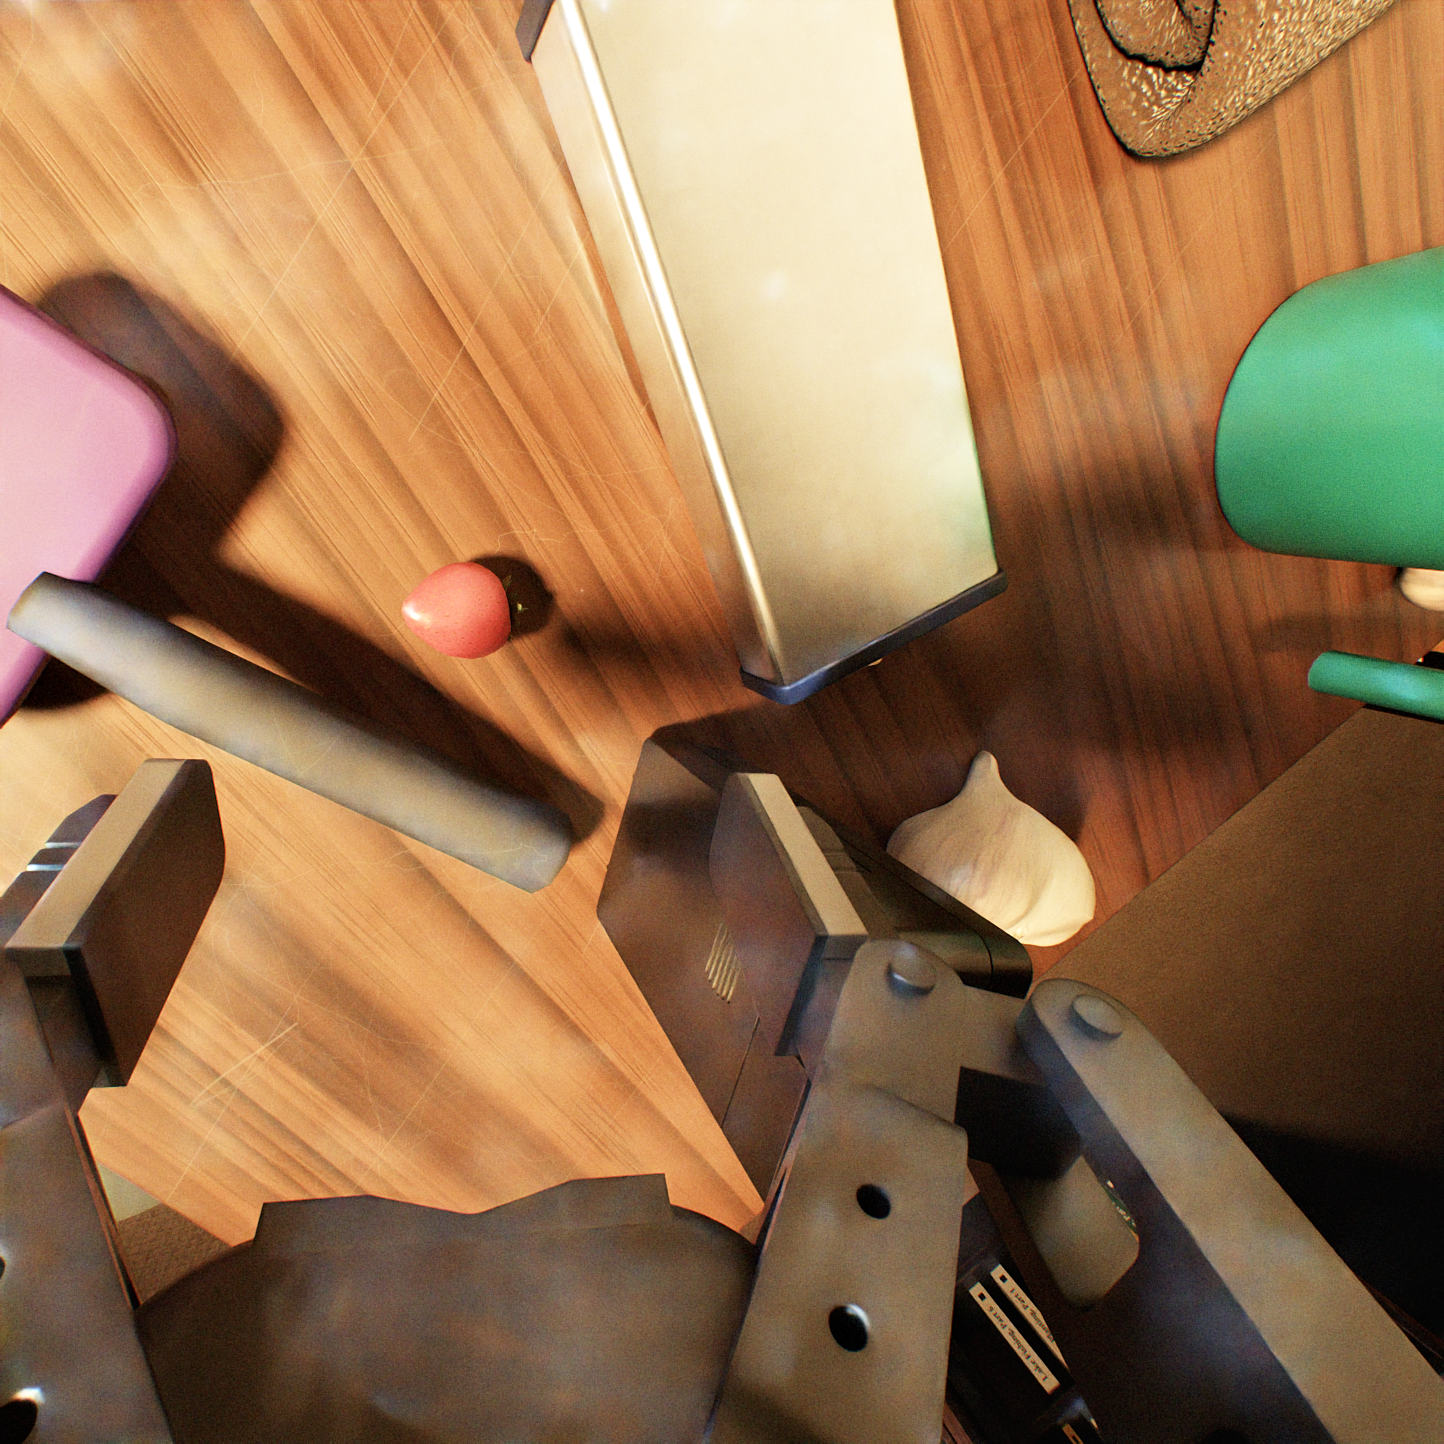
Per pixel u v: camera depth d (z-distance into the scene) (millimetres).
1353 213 257
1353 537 243
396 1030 230
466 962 231
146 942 87
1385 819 1669
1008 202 216
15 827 180
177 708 149
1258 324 258
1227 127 207
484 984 235
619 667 219
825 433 188
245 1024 213
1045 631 267
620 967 250
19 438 133
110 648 144
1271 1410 54
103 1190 71
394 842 212
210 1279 51
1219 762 320
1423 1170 2311
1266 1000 1728
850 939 88
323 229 165
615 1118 268
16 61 142
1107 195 225
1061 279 228
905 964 81
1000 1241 1483
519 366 186
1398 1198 2311
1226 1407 57
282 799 198
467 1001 235
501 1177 259
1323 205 252
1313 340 237
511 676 209
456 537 193
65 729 177
